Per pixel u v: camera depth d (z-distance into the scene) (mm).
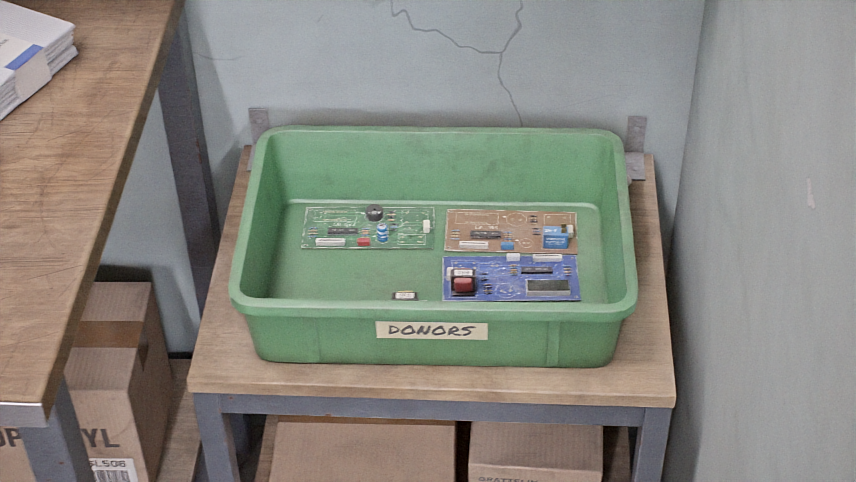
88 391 1775
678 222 1850
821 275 1021
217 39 1737
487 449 1783
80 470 1309
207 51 1751
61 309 1250
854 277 926
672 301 1892
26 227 1331
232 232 1720
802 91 1102
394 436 1853
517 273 1648
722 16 1520
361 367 1553
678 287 1833
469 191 1735
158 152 1870
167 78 1708
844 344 948
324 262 1672
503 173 1715
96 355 1819
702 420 1589
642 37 1698
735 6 1436
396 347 1530
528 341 1513
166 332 2115
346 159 1711
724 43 1502
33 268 1289
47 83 1499
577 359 1533
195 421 2018
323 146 1700
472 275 1608
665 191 1865
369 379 1540
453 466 1816
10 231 1327
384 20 1703
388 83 1768
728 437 1409
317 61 1751
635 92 1756
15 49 1470
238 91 1791
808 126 1077
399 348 1531
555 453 1777
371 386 1533
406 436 1852
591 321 1467
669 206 1883
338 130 1687
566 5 1673
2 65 1450
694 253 1690
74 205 1353
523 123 1800
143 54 1535
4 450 1860
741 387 1341
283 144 1700
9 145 1422
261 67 1763
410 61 1743
